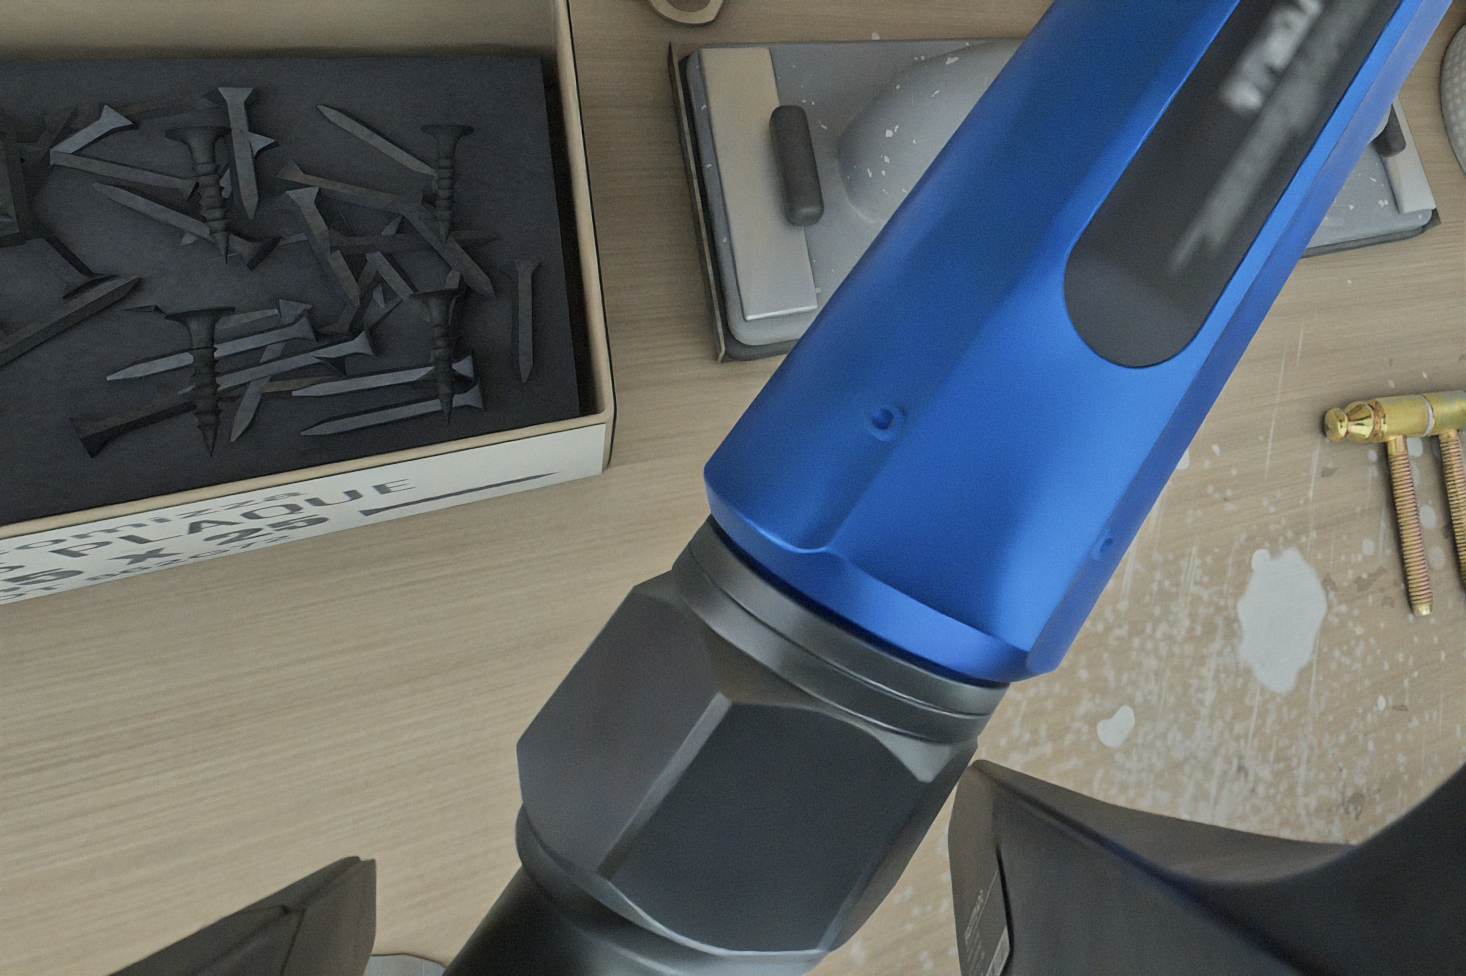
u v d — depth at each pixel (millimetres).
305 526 190
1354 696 308
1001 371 97
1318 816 289
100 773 177
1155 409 104
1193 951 66
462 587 210
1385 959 51
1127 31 111
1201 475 307
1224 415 318
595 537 224
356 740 195
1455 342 380
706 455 241
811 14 293
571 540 222
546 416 206
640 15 268
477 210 212
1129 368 102
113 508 146
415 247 203
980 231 103
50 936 168
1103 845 83
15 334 171
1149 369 103
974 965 107
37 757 174
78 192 182
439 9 210
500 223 213
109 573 179
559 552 220
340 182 199
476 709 205
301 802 188
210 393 175
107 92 189
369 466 163
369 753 195
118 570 179
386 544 206
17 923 167
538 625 214
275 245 193
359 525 203
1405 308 373
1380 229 361
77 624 182
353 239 197
